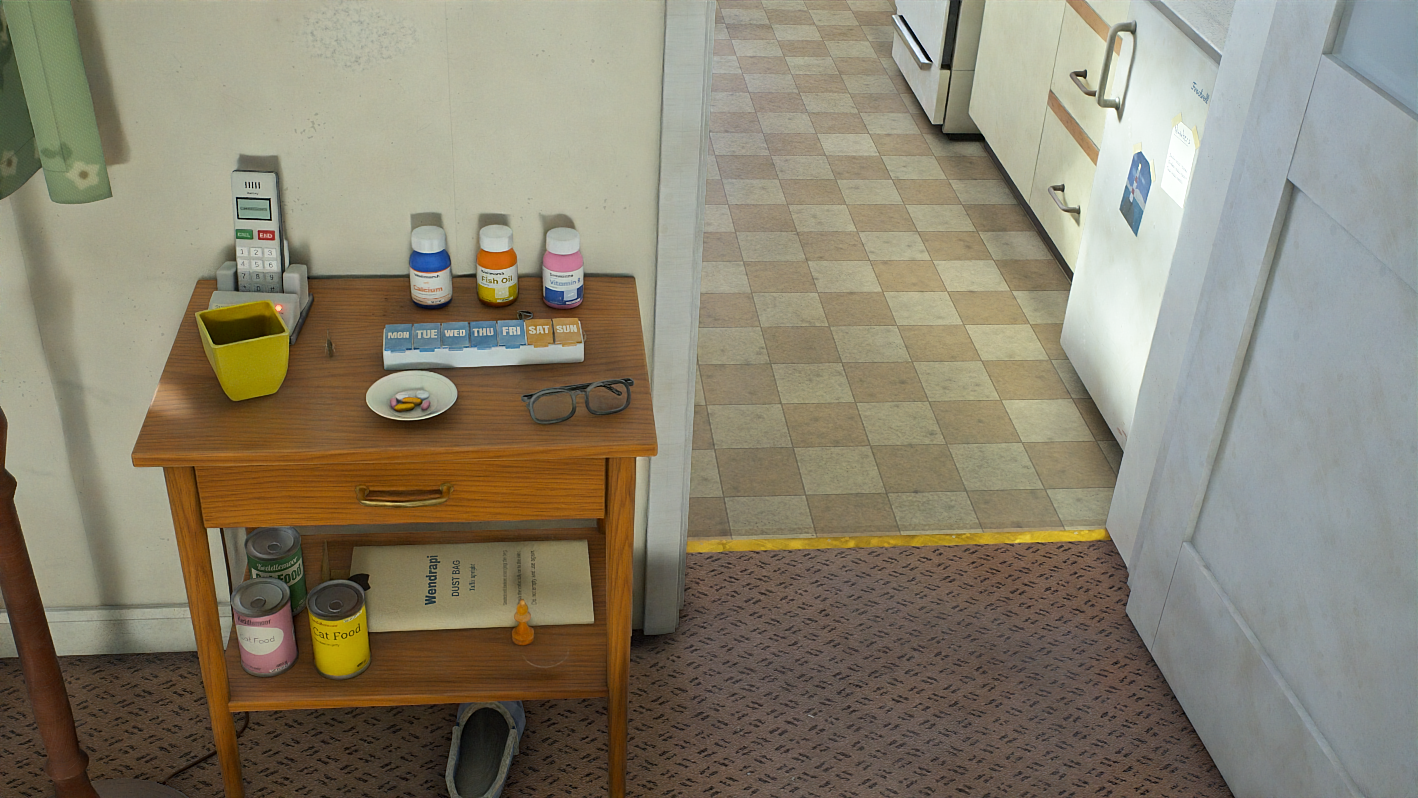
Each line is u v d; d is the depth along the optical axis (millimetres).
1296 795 1966
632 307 1931
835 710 2249
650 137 1916
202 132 1847
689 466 2267
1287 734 1982
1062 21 3324
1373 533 1794
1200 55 2447
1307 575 1942
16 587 1629
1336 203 1817
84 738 2122
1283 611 2004
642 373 1796
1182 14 2515
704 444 2824
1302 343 1930
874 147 4070
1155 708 2287
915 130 4187
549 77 1857
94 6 1747
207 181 1883
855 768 2152
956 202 3797
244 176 1785
